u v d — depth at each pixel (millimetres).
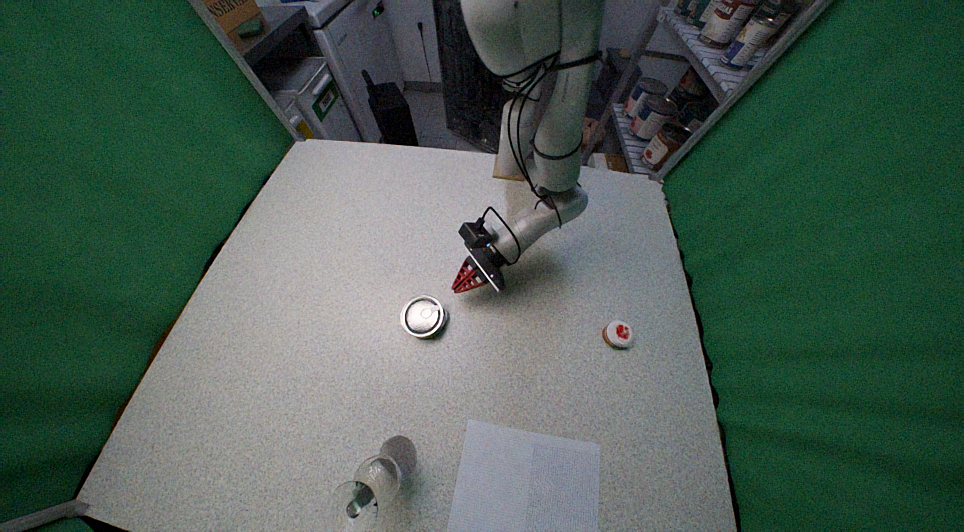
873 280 284
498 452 439
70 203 348
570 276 603
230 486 394
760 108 455
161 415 435
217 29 492
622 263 624
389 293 569
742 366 449
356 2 1245
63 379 353
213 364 483
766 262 424
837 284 321
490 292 578
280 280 574
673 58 981
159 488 384
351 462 422
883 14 281
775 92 425
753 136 474
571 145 277
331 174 732
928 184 244
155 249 476
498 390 487
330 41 1099
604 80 1858
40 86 296
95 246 380
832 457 295
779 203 412
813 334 339
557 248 637
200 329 514
